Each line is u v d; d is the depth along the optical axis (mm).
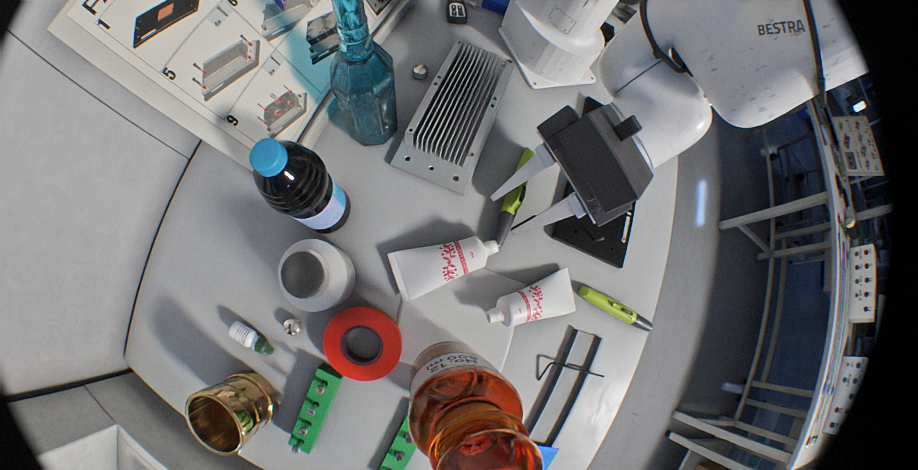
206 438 192
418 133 345
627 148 174
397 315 315
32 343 108
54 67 96
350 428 282
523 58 381
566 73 362
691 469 758
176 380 270
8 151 74
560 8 285
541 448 277
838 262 405
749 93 104
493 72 374
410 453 272
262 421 238
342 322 291
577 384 305
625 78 200
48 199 132
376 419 287
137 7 131
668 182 375
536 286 309
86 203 186
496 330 317
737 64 100
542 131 266
